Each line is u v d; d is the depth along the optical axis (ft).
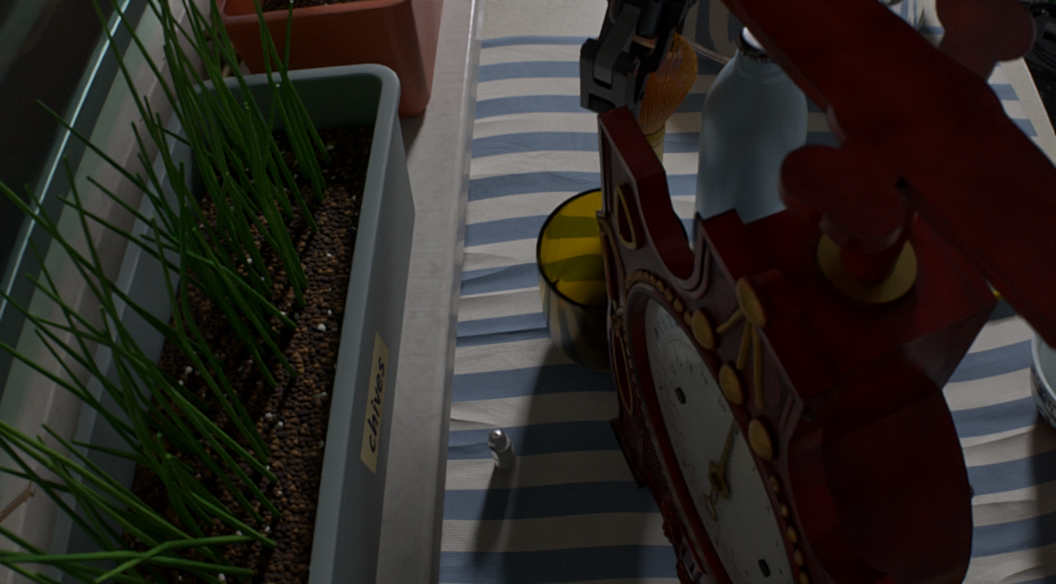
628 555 1.465
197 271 0.903
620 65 1.297
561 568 1.466
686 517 1.180
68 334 1.120
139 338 1.038
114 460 0.964
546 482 1.548
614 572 1.453
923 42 0.536
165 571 0.910
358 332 0.953
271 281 1.085
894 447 0.753
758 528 0.901
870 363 0.625
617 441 1.570
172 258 1.126
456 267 1.349
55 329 1.125
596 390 1.629
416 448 1.178
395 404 1.215
